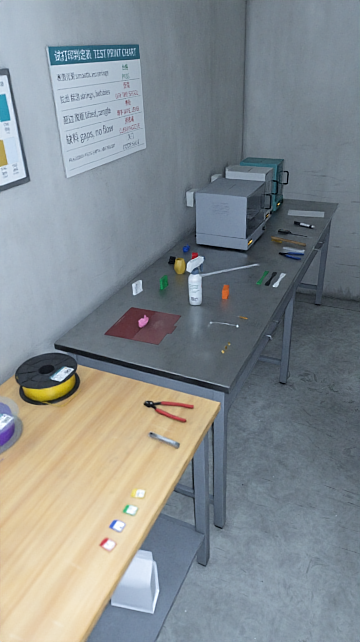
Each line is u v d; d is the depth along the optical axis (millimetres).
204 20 2541
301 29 2978
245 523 1998
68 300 1897
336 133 3170
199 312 1997
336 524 1980
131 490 1205
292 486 2157
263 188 2688
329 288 3702
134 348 1773
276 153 3395
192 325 1906
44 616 943
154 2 2070
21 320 1670
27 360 1609
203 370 1640
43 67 1547
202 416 1436
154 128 2267
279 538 1933
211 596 1738
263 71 3182
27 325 1703
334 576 1788
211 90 2788
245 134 3424
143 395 1532
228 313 1981
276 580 1782
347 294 3663
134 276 2352
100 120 1860
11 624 932
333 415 2557
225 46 2858
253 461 2293
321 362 2982
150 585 1466
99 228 2002
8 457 1316
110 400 1516
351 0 2804
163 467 1267
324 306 3610
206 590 1758
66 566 1033
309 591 1743
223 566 1837
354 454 2312
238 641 1604
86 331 1892
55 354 1638
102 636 1446
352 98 3037
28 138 1544
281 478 2198
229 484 2178
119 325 1922
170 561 1650
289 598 1723
